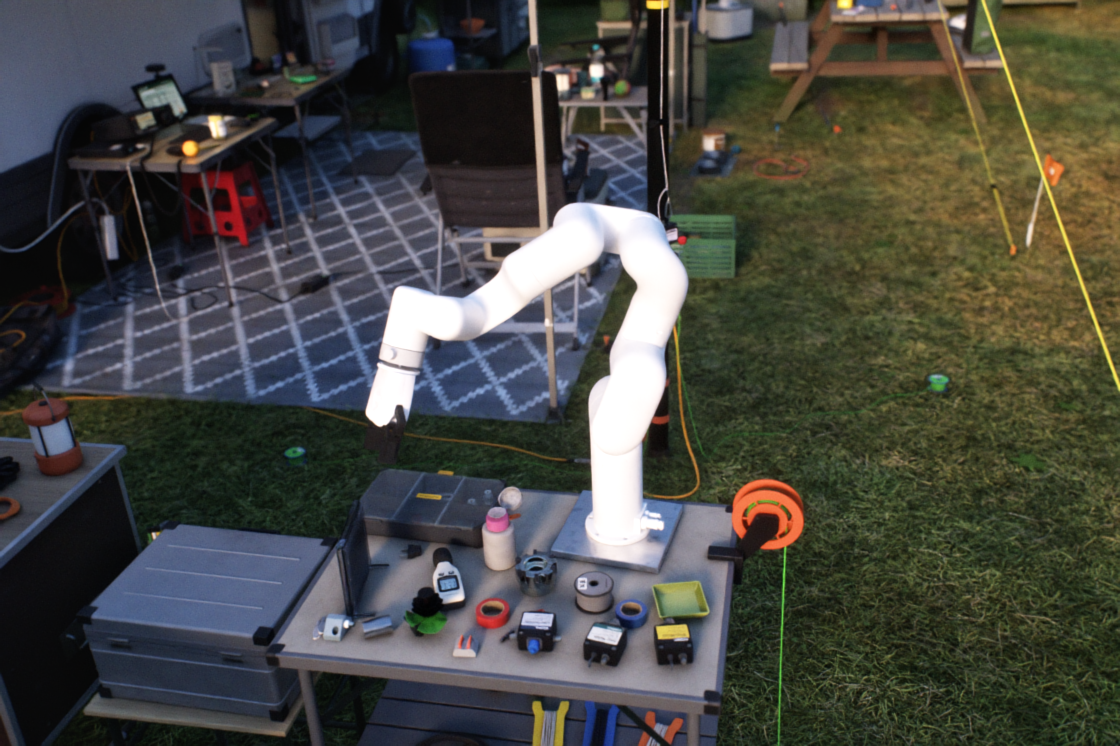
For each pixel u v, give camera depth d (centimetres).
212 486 360.8
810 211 584.5
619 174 659.7
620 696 168.7
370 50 835.9
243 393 419.2
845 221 567.7
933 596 294.8
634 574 194.3
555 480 354.7
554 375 383.0
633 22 642.9
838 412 387.3
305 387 421.2
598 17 1187.1
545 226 357.9
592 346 444.8
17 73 465.8
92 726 266.6
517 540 205.0
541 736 215.3
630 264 175.0
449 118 402.6
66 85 496.0
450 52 841.5
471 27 860.8
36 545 216.5
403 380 183.0
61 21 491.3
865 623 283.3
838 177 631.2
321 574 198.4
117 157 472.3
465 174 419.7
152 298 509.8
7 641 210.5
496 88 392.2
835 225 562.2
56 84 489.5
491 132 404.7
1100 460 352.4
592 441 195.2
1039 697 260.1
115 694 210.2
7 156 462.0
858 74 734.7
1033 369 411.0
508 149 409.0
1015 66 872.5
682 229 531.1
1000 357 415.3
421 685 230.7
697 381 413.2
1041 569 303.4
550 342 377.3
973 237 537.5
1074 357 418.5
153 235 584.2
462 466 365.0
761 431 377.4
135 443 387.9
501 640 179.3
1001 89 808.0
